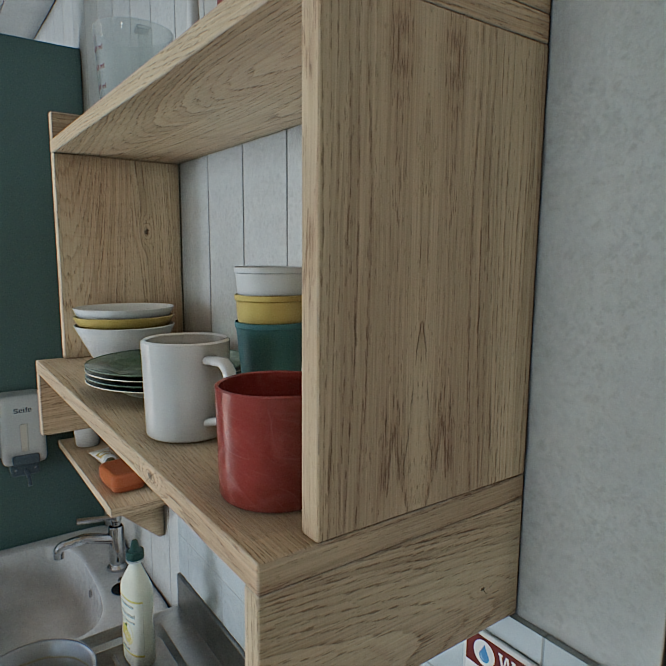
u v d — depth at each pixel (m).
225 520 0.374
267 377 0.448
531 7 0.398
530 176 0.417
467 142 0.376
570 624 0.437
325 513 0.345
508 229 0.410
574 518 0.427
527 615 0.469
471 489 0.422
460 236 0.383
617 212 0.383
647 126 0.363
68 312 0.919
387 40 0.329
